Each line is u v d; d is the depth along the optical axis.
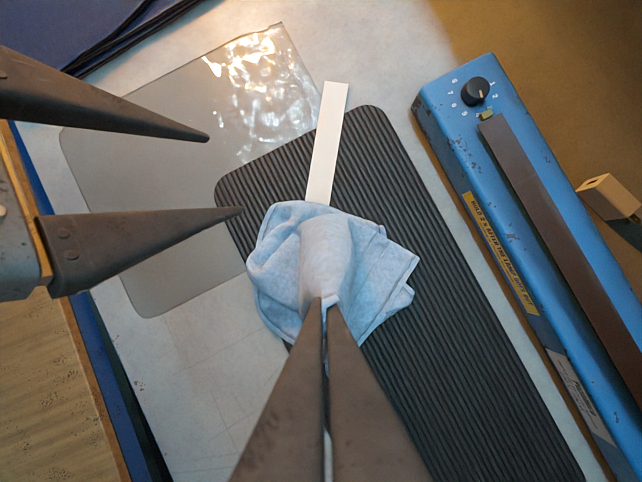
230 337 0.381
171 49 0.409
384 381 0.367
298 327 0.373
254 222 0.386
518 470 0.355
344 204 0.383
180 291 0.387
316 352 0.122
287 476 0.081
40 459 0.386
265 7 0.407
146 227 0.174
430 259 0.375
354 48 0.399
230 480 0.082
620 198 0.344
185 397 0.379
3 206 0.123
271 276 0.352
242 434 0.373
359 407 0.098
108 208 0.397
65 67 0.387
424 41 0.396
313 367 0.115
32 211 0.414
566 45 0.389
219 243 0.389
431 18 0.398
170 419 0.377
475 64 0.336
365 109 0.390
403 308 0.372
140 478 0.411
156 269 0.389
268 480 0.080
